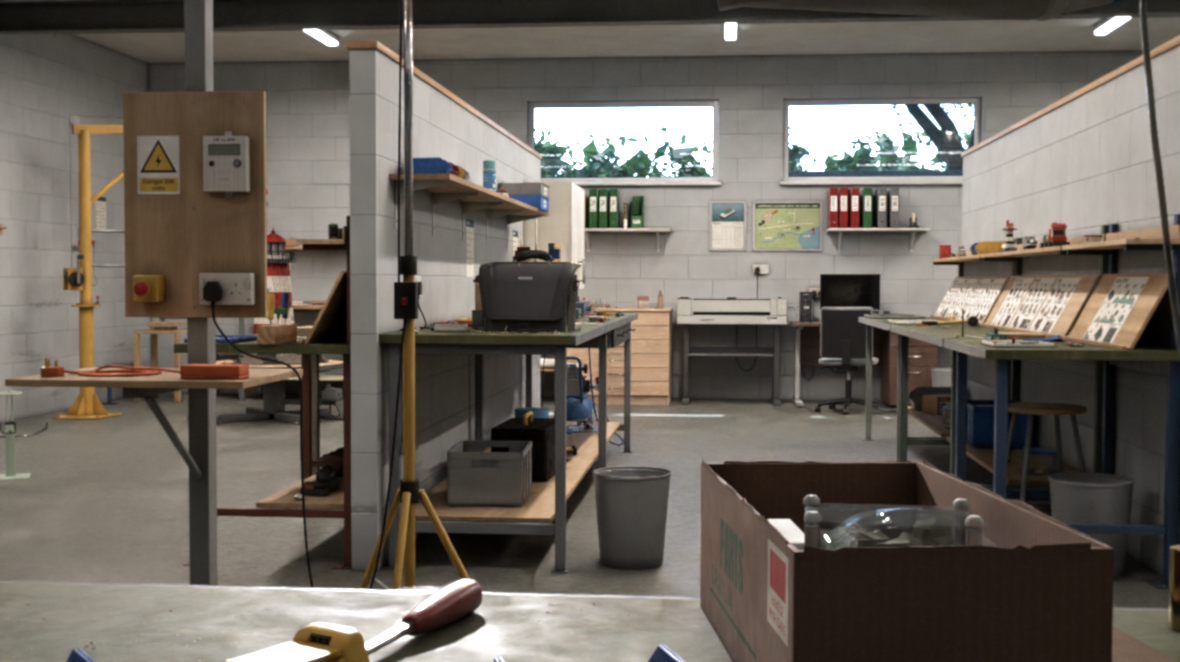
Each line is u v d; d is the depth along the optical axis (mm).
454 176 5342
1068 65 12262
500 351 5119
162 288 3712
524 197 7767
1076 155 6349
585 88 12678
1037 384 7106
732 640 1074
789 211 12540
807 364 12365
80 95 11702
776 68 12507
